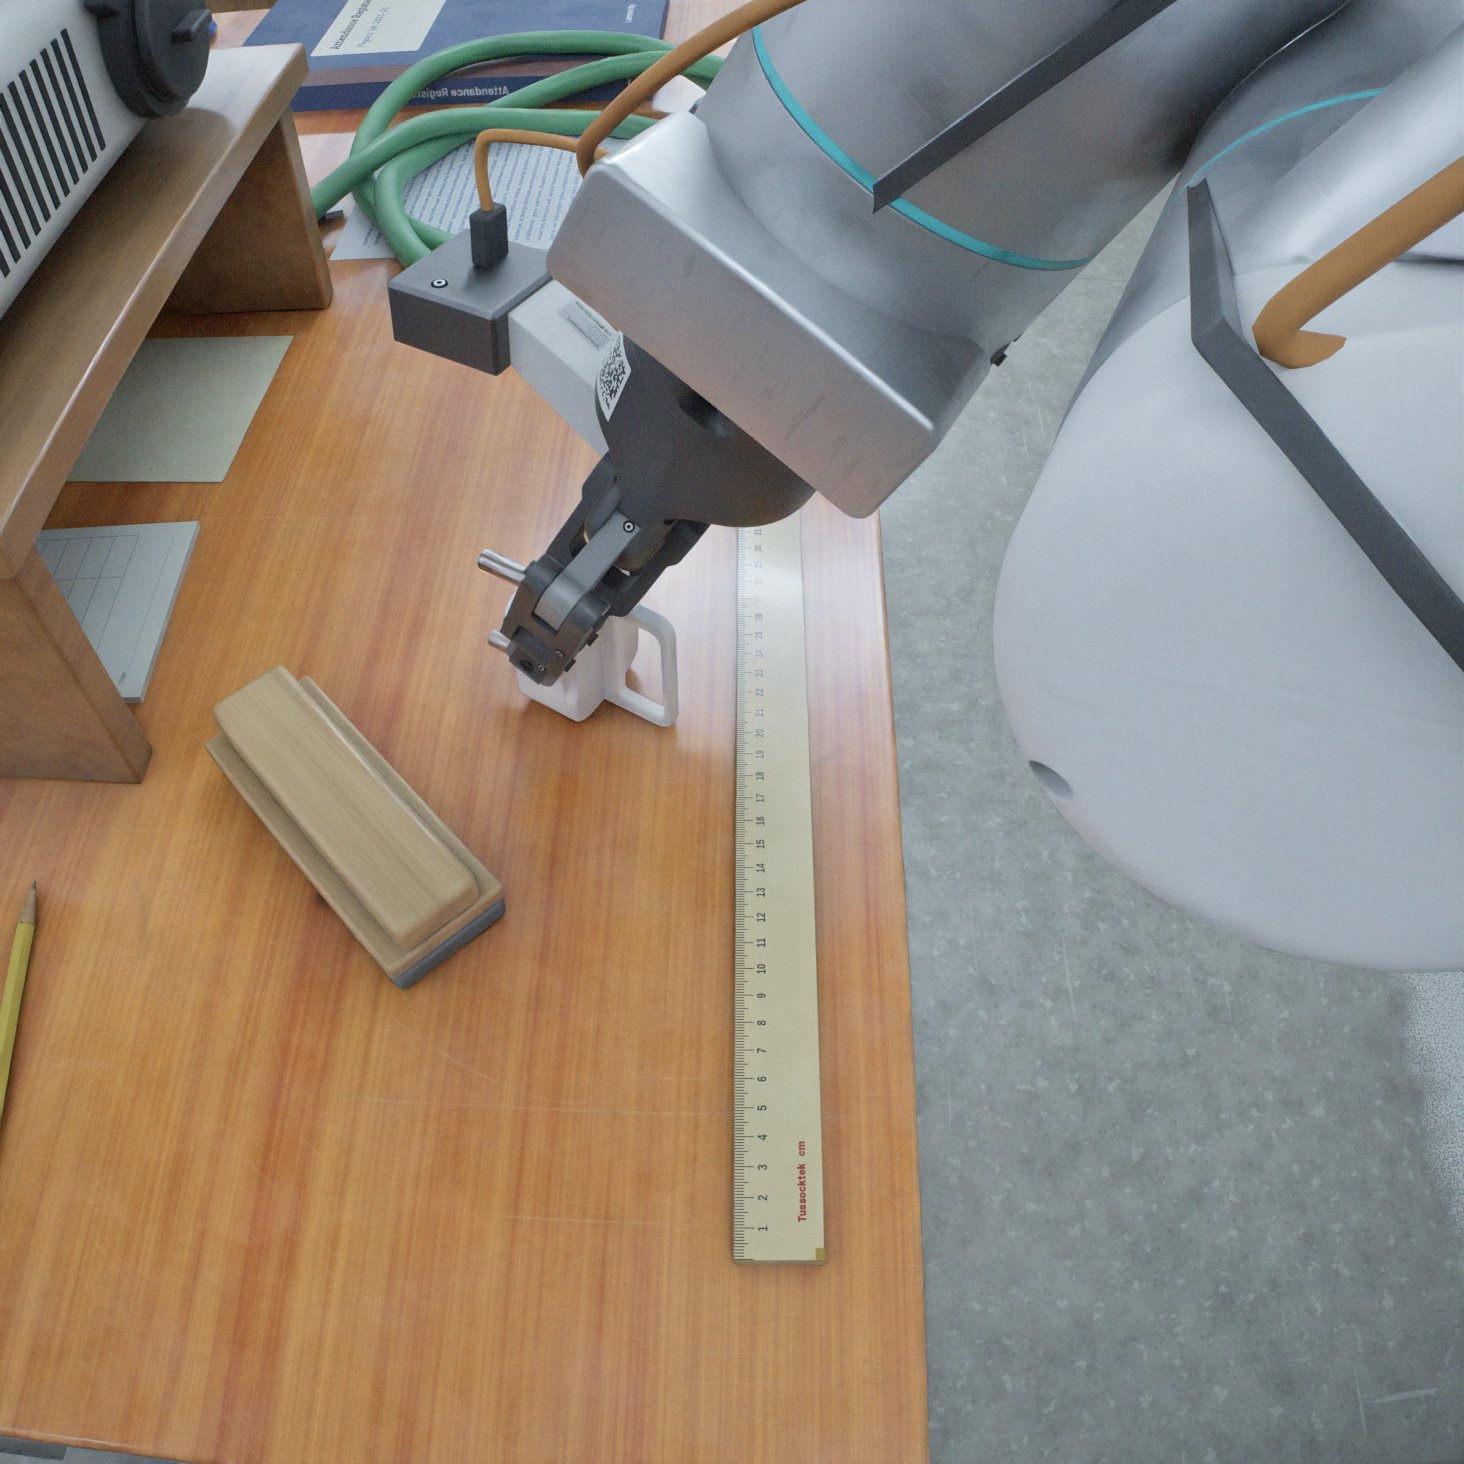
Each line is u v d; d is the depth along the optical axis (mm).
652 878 445
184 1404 329
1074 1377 1003
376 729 483
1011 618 149
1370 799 137
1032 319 281
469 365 366
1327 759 136
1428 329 108
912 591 1561
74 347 396
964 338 270
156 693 492
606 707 491
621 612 400
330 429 593
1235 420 117
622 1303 355
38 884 436
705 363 267
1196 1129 1143
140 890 436
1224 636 131
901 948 430
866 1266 363
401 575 533
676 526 376
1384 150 120
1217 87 208
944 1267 1065
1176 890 165
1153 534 127
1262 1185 1106
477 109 747
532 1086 397
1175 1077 1176
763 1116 386
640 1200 375
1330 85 170
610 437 343
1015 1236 1082
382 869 404
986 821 1356
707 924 434
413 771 471
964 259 246
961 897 1299
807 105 233
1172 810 154
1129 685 143
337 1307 350
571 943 429
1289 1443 959
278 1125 385
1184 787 150
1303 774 140
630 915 436
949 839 1342
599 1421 333
